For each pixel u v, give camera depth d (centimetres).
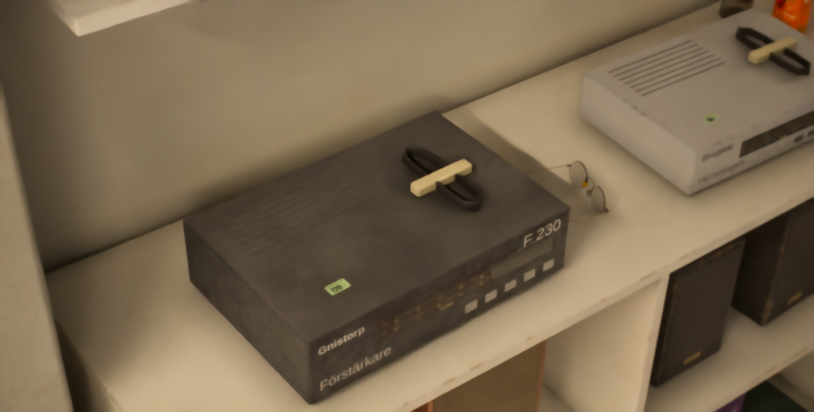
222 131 172.0
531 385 179.8
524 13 196.1
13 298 129.3
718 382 204.6
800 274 212.9
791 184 182.4
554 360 199.0
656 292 171.6
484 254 153.3
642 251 170.5
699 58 192.3
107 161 163.1
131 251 168.9
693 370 206.6
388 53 183.1
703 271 192.1
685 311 195.3
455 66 192.9
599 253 170.0
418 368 153.0
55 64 151.1
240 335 157.0
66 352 159.7
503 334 157.8
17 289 129.0
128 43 155.7
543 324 159.3
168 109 164.6
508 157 186.5
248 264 150.5
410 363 153.7
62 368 138.7
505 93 199.6
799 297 217.6
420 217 157.8
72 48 151.3
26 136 153.9
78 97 155.4
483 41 193.8
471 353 155.1
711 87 186.2
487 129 191.9
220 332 157.3
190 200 175.0
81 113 156.9
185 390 149.7
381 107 188.0
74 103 155.5
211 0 159.7
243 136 174.7
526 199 160.9
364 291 147.1
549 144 189.2
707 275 193.6
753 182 182.7
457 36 189.8
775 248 204.7
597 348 188.0
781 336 213.0
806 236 206.7
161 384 150.4
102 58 154.6
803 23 211.5
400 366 153.3
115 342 155.7
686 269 189.4
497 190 162.3
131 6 122.1
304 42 172.5
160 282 164.3
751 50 194.3
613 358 185.6
